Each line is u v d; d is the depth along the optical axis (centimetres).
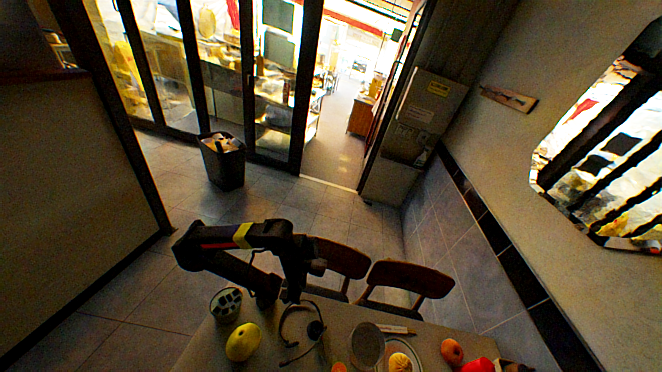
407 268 100.6
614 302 58.1
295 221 198.2
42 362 90.9
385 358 70.4
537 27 119.6
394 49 1014.1
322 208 224.1
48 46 76.8
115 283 120.2
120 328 106.4
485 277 102.8
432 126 189.8
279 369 60.5
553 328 69.5
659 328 49.7
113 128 98.8
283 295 54.4
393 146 217.9
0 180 70.5
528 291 80.9
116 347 100.9
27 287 85.4
